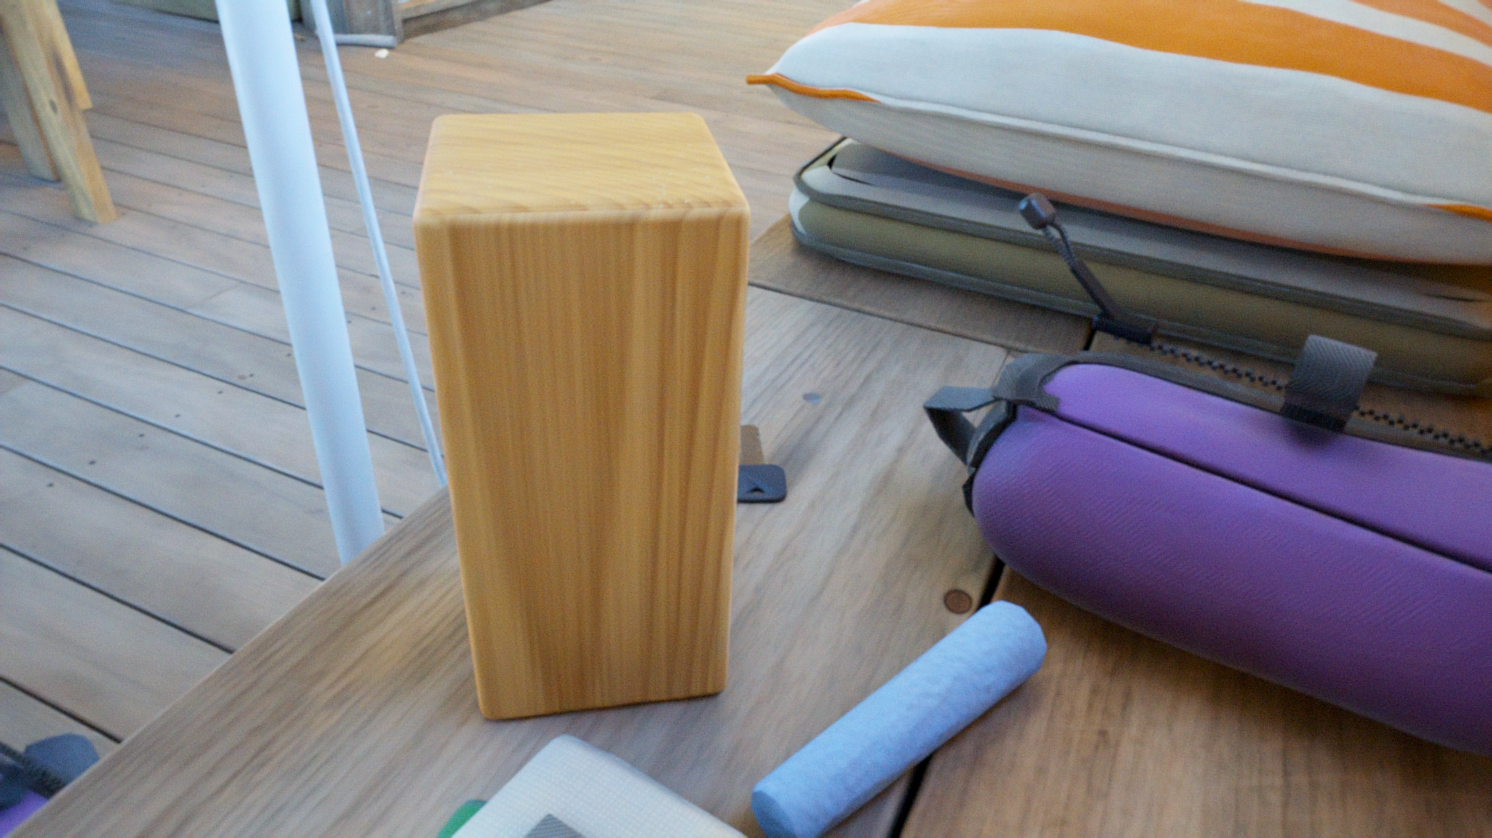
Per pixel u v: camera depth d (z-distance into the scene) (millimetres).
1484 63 402
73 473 1120
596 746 277
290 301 581
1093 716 294
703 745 279
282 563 1020
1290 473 287
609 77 2628
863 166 556
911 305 519
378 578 329
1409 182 390
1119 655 316
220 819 253
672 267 217
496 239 206
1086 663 312
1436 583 260
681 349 228
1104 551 298
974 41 457
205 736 274
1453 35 417
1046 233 340
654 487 248
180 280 1527
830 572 342
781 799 244
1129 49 431
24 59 1564
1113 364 344
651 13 3321
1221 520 284
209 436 1188
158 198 1794
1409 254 410
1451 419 447
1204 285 471
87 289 1488
